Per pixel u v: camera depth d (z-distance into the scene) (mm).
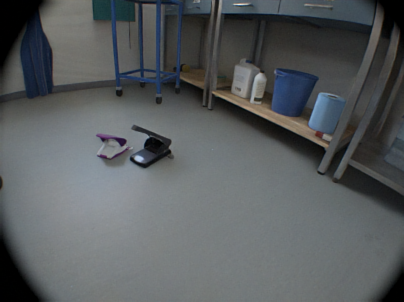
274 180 955
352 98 824
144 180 856
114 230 629
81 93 1784
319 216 778
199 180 895
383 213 816
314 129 1119
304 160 1150
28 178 767
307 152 1240
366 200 888
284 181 956
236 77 1532
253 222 724
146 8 1873
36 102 1511
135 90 1999
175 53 2305
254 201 818
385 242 675
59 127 1179
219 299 488
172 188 832
